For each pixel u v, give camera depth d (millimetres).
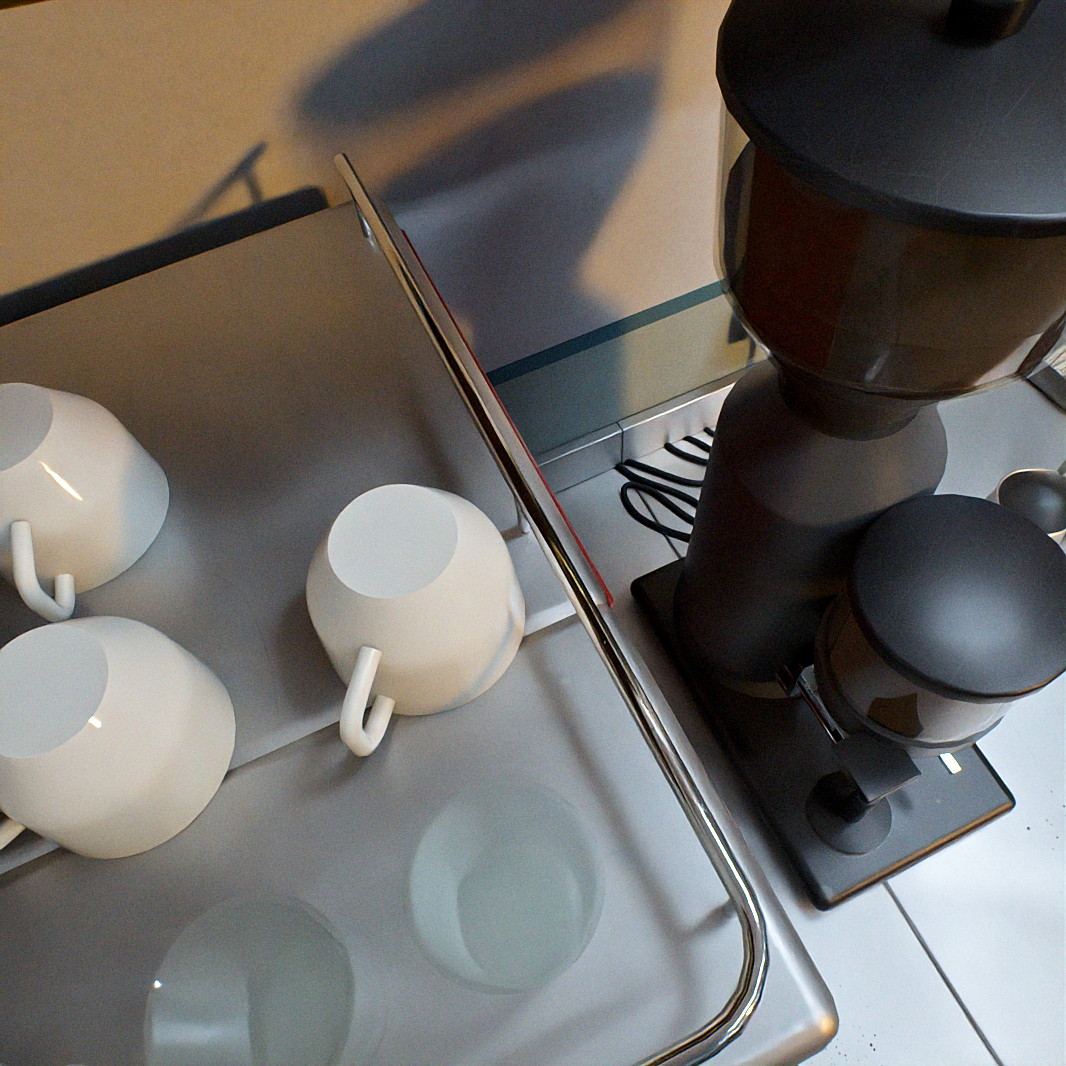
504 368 750
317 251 483
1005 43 332
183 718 311
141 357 452
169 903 318
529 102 557
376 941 308
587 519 900
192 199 512
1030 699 781
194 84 461
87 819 295
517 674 354
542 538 340
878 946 691
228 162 504
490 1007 296
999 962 681
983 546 506
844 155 318
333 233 489
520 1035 291
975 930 693
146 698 300
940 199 305
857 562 511
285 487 406
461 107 540
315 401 430
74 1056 296
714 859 279
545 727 342
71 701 288
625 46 554
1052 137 312
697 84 602
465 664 326
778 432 530
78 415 361
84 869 326
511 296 687
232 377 441
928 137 317
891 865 693
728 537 608
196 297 471
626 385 846
